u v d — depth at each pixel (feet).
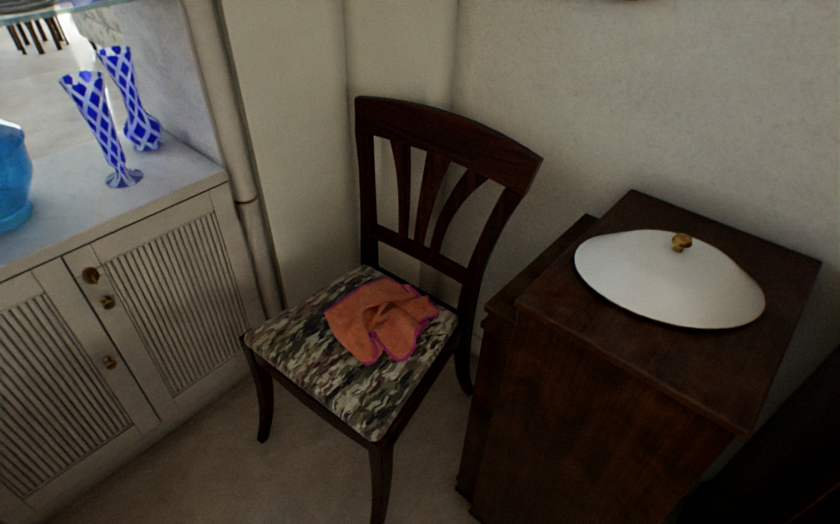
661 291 2.396
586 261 2.655
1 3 2.729
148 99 4.303
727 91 2.724
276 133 4.062
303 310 4.071
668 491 2.470
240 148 3.858
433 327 3.939
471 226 4.673
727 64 2.664
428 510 4.340
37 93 11.236
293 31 3.744
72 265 3.340
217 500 4.401
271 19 3.566
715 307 2.355
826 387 2.666
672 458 2.341
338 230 5.240
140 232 3.598
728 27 2.582
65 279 3.348
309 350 3.747
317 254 5.164
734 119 2.767
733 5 2.523
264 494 4.442
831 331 2.960
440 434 4.888
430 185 3.837
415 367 3.665
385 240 4.335
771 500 2.446
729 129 2.808
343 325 3.801
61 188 3.666
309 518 4.287
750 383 2.146
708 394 2.104
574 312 2.462
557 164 3.696
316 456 4.713
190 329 4.398
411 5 3.499
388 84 4.042
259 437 4.801
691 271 2.417
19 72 12.213
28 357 3.424
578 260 2.696
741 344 2.310
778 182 2.770
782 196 2.790
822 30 2.341
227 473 4.586
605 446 2.632
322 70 4.115
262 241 4.484
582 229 3.396
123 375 4.068
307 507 4.357
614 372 2.326
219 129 3.712
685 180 3.113
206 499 4.407
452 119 3.571
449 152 3.682
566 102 3.405
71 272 3.374
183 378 4.613
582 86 3.272
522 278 3.021
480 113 3.953
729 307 2.363
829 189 2.625
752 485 2.903
